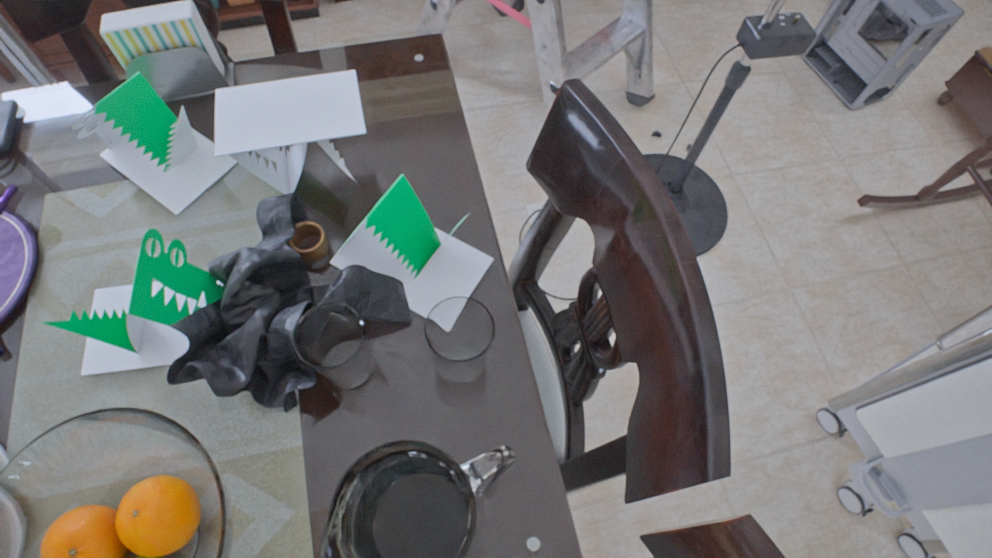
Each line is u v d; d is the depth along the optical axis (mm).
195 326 569
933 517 1015
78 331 559
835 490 1315
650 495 517
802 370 1454
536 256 839
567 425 814
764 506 1293
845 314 1537
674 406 516
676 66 1956
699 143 1399
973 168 1500
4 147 743
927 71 2033
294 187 725
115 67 1842
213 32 946
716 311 1522
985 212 1733
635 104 1841
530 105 1833
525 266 864
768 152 1795
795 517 1284
